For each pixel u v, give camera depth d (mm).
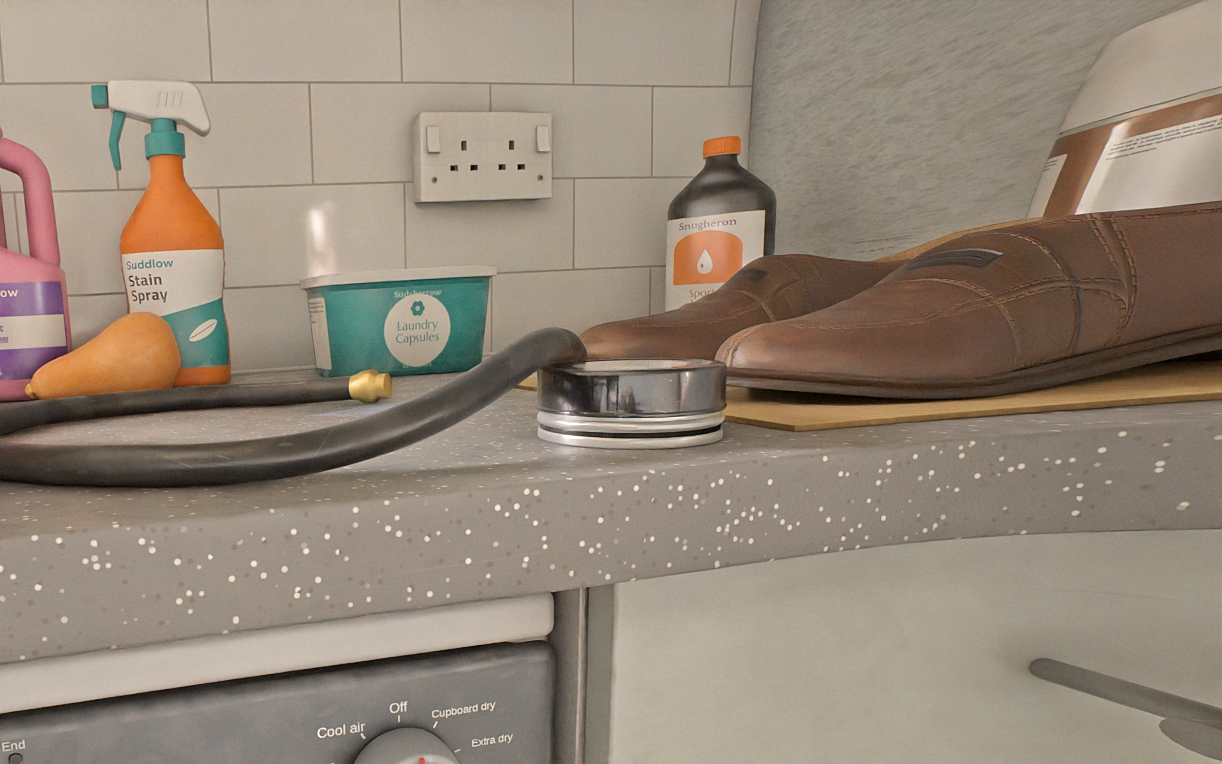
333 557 251
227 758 327
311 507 248
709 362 322
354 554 252
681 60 904
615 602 322
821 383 370
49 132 786
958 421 328
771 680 344
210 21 799
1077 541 359
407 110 851
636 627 325
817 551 288
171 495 274
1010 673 365
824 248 858
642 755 336
